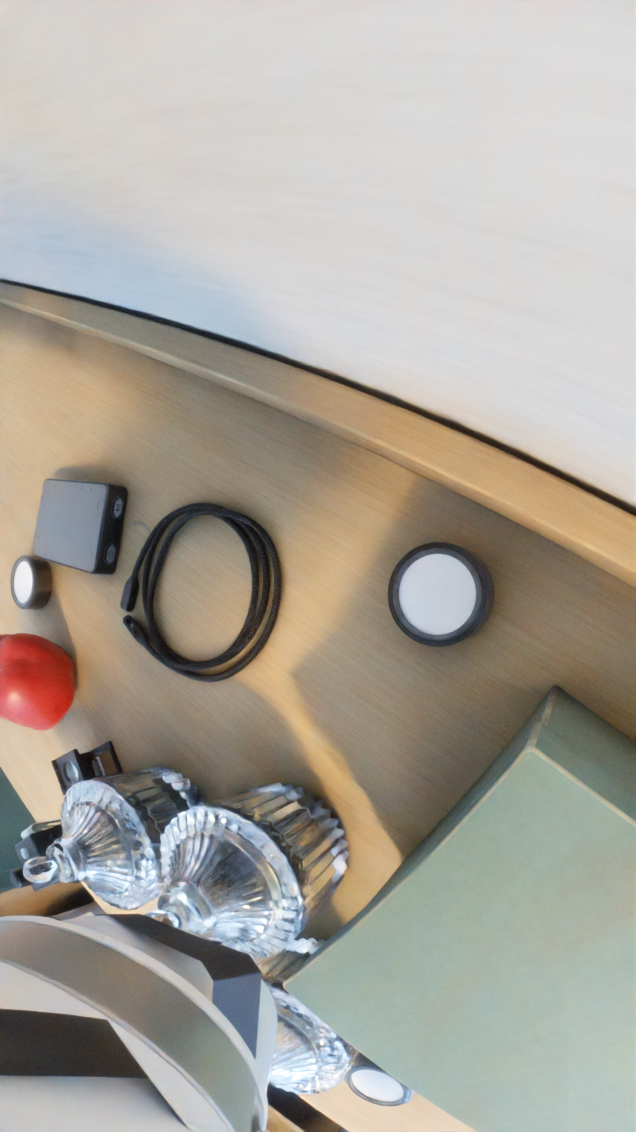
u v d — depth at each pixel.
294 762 0.287
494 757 0.230
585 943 0.100
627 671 0.202
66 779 0.344
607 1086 0.082
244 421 0.328
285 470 0.308
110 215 0.113
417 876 0.128
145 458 0.374
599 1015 0.092
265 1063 0.071
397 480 0.271
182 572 0.344
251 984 0.073
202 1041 0.055
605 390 0.083
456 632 0.229
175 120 0.055
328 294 0.113
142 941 0.094
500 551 0.240
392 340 0.127
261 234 0.091
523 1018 0.103
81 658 0.397
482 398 0.138
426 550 0.240
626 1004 0.089
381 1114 0.220
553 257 0.052
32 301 0.376
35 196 0.113
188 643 0.336
